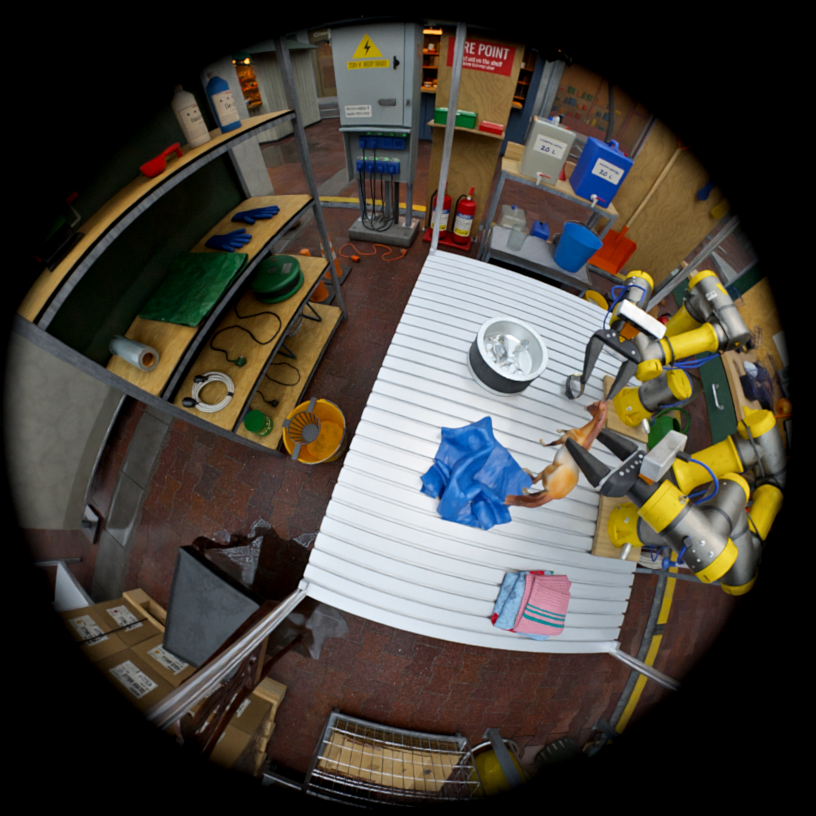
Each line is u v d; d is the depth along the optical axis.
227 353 0.948
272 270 0.997
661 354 0.342
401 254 1.867
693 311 0.313
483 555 0.499
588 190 0.975
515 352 0.635
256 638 0.251
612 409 0.600
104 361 0.538
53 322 0.328
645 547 1.090
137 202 0.266
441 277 0.778
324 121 4.207
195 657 0.573
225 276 0.612
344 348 1.544
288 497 1.237
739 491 0.152
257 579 1.082
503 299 0.747
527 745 0.678
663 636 0.841
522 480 0.546
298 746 0.701
